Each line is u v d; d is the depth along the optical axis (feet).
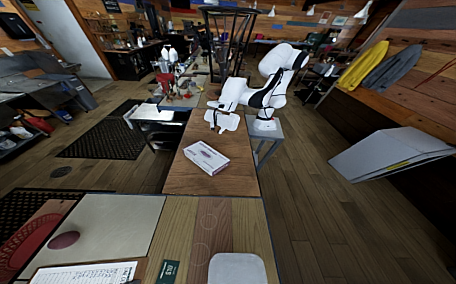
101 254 1.480
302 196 5.382
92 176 5.539
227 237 1.660
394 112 6.146
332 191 5.621
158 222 1.741
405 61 5.612
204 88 5.269
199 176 2.287
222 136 3.120
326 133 8.736
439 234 4.614
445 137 4.722
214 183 2.204
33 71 7.464
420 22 5.548
